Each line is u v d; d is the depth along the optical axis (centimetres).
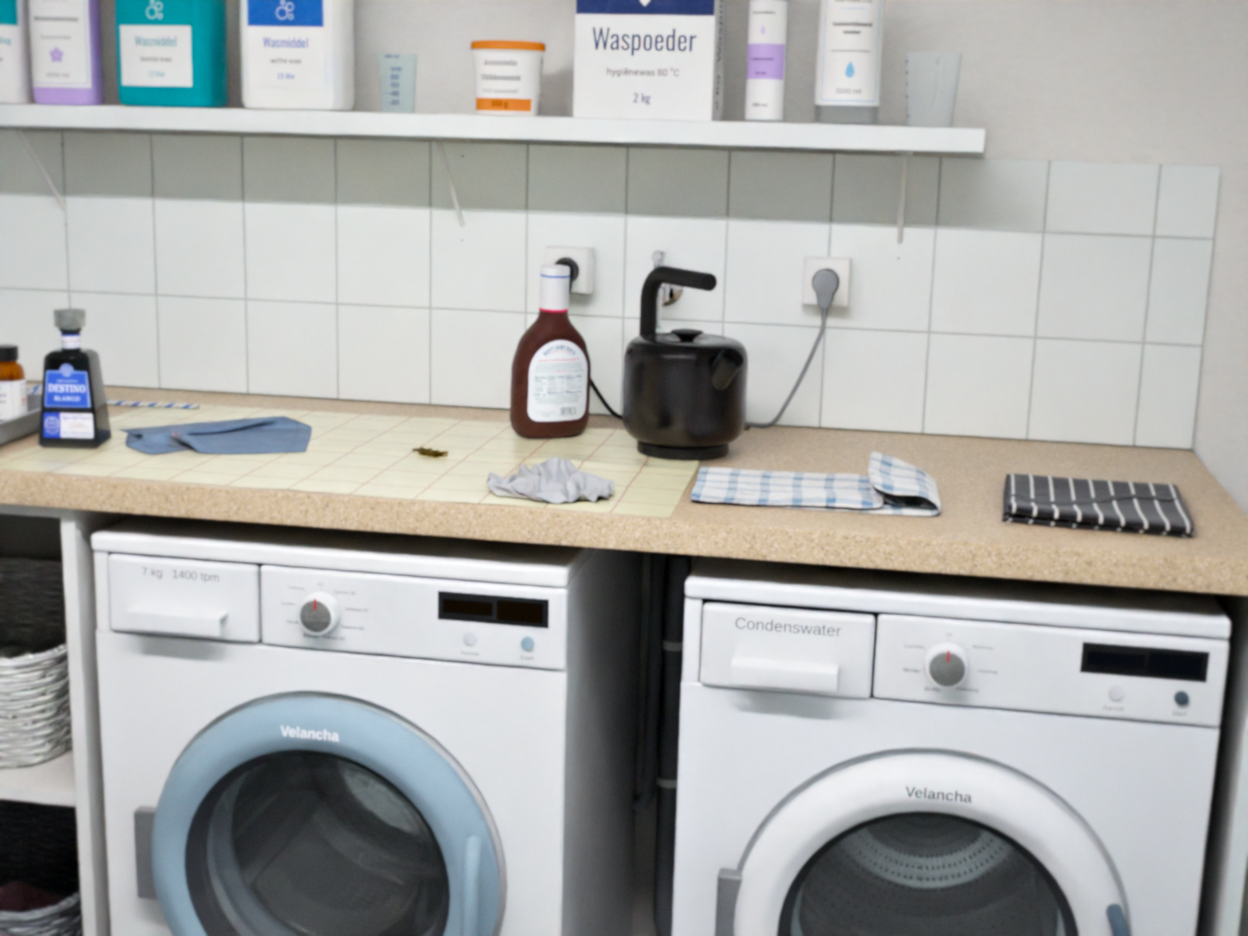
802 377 228.3
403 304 242.0
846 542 174.4
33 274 252.1
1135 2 215.1
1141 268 221.4
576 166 232.8
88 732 200.1
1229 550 171.0
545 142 233.7
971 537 173.6
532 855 191.1
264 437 215.0
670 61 210.3
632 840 245.8
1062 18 217.3
